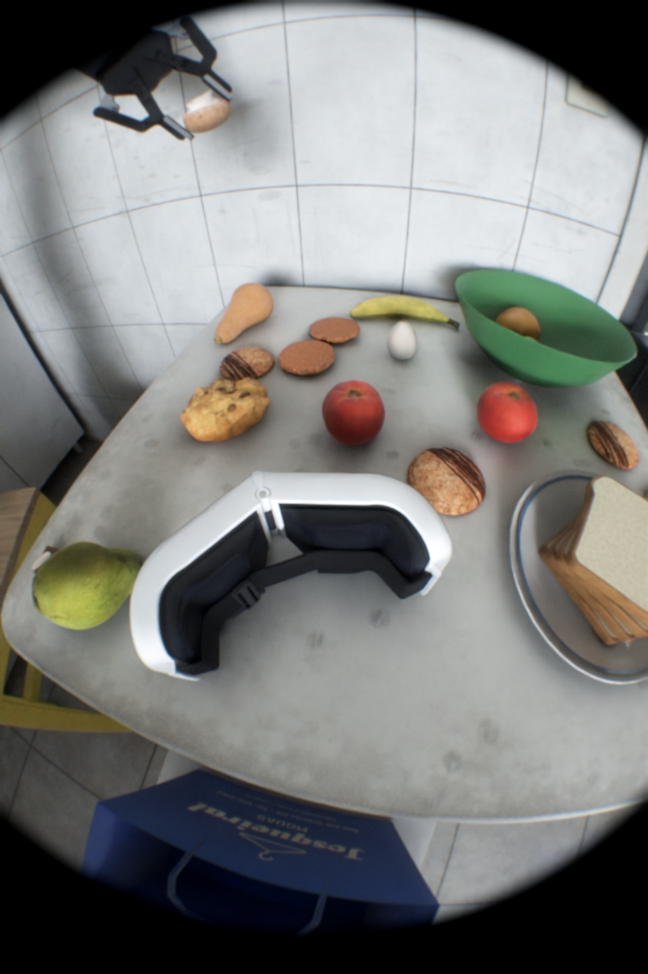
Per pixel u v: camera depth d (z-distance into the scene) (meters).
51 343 0.949
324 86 0.332
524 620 0.215
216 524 0.193
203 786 0.288
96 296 0.760
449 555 0.193
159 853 0.230
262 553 0.216
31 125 0.371
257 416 0.340
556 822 0.455
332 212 0.505
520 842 0.445
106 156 0.457
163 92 0.353
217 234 0.580
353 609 0.234
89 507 0.301
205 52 0.162
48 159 0.451
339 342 0.448
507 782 0.146
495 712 0.178
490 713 0.178
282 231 0.553
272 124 0.396
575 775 0.137
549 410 0.358
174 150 0.448
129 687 0.198
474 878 0.404
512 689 0.186
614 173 0.289
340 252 0.561
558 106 0.250
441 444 0.330
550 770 0.144
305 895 0.226
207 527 0.192
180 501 0.302
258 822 0.233
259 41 0.275
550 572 0.233
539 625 0.196
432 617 0.225
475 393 0.380
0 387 0.860
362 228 0.515
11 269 0.718
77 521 0.291
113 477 0.325
